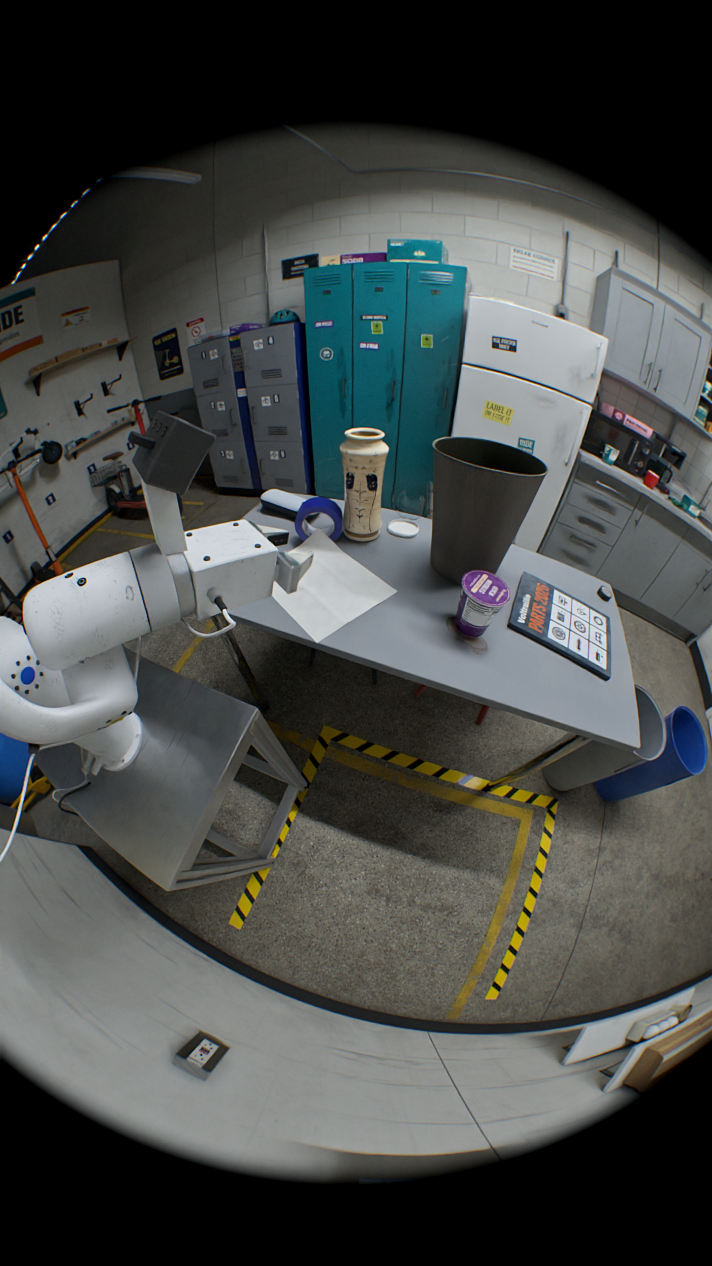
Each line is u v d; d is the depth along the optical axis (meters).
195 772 0.440
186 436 0.140
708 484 0.904
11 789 0.780
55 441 1.372
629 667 0.536
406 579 0.680
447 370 1.142
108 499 2.340
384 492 1.960
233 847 0.845
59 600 0.156
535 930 0.705
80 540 2.257
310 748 1.196
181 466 0.153
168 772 0.436
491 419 1.145
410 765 1.150
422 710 1.289
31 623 0.142
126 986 0.277
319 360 1.302
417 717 1.271
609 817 0.928
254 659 1.444
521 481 0.426
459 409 1.173
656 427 0.934
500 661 0.552
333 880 0.899
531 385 0.906
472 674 0.536
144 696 0.517
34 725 0.151
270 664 1.427
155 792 0.414
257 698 1.190
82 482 2.020
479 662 0.551
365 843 0.981
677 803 0.870
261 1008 0.442
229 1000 0.427
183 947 0.602
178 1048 0.164
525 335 0.709
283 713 1.285
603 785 0.969
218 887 0.858
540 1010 0.448
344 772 1.141
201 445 0.151
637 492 1.050
